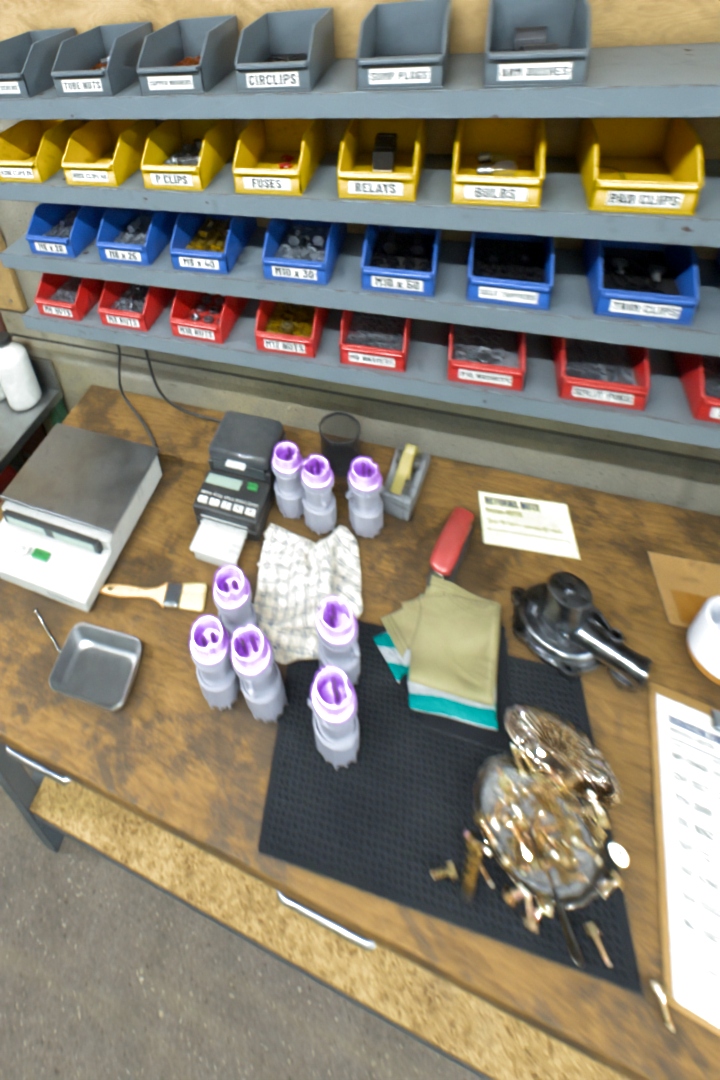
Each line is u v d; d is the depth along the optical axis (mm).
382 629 945
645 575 963
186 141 1048
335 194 829
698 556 976
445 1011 1010
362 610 977
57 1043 1191
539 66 646
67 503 1131
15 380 1504
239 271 966
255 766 821
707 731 784
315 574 992
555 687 849
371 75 719
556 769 747
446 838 732
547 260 815
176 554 1107
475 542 1048
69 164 968
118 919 1326
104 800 1315
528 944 653
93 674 947
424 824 746
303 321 1039
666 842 704
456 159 750
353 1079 1108
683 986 615
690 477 1030
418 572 1017
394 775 790
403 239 957
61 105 903
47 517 1129
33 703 926
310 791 788
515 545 1033
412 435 1228
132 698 913
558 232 711
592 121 790
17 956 1300
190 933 1293
